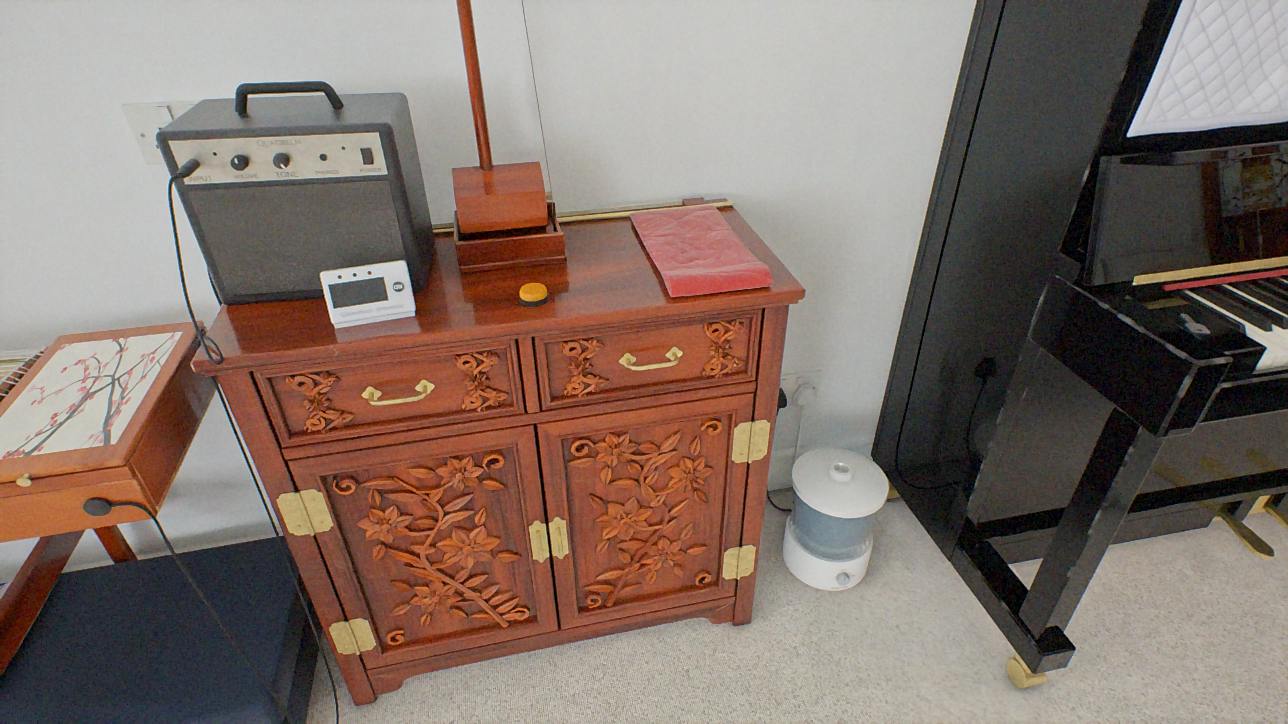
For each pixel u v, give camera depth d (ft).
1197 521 5.134
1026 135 3.670
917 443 5.047
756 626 4.750
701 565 4.357
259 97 3.198
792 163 4.293
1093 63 3.232
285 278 3.147
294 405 3.126
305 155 2.879
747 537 4.260
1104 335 3.356
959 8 4.003
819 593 4.963
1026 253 3.773
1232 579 5.056
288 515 3.414
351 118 2.920
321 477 3.347
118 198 3.605
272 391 3.041
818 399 5.416
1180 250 3.442
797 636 4.686
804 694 4.358
